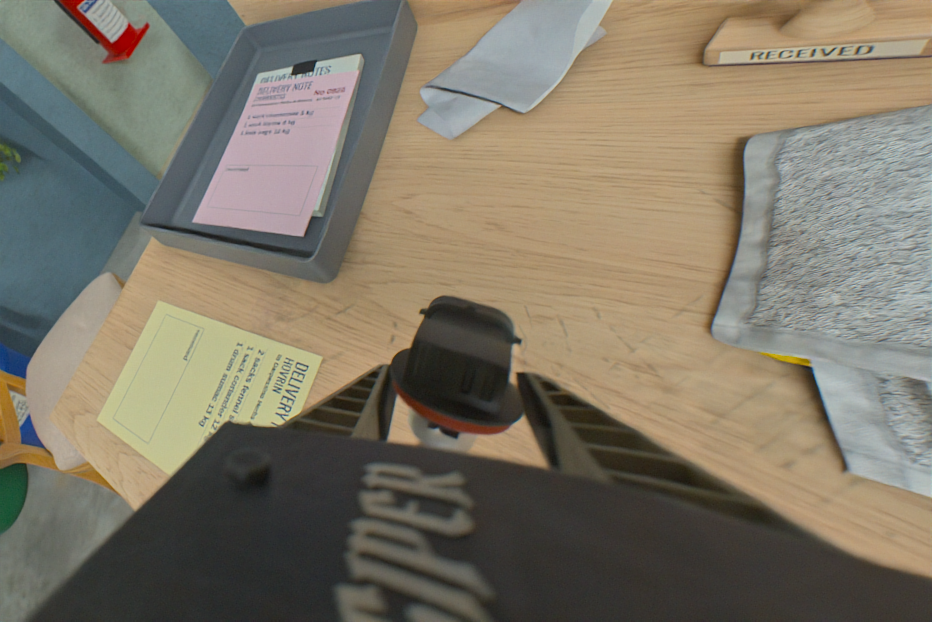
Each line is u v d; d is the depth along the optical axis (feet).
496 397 0.322
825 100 0.857
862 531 0.628
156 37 7.224
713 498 0.211
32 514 5.080
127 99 6.999
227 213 1.714
